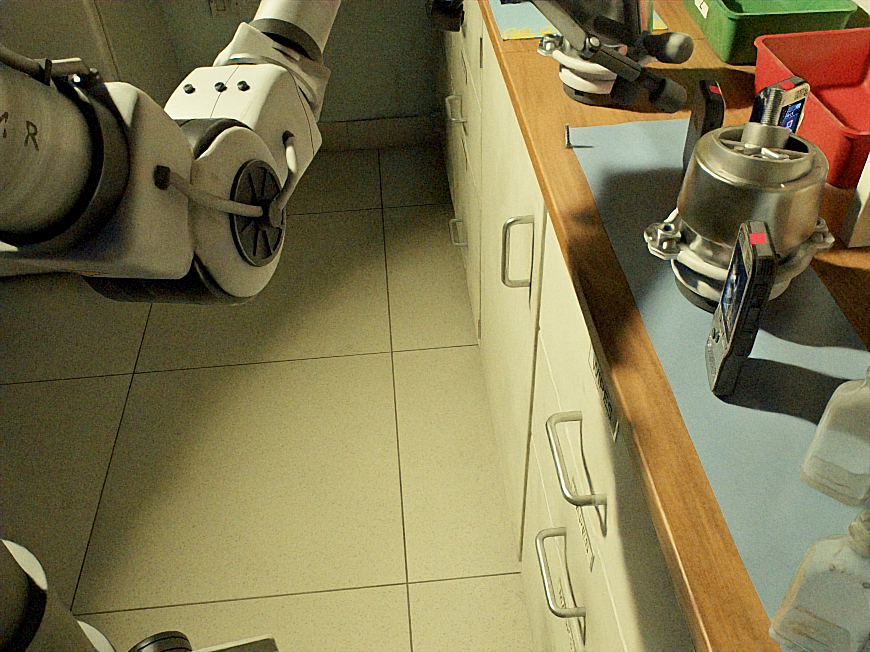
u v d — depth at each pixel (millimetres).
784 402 564
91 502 1602
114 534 1545
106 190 337
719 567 478
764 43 872
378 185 2424
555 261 830
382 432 1711
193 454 1684
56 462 1679
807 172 562
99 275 411
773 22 927
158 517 1571
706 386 584
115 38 1797
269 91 473
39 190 314
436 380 1819
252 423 1742
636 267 688
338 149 2575
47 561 1506
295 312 2007
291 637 1381
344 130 2532
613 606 704
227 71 491
